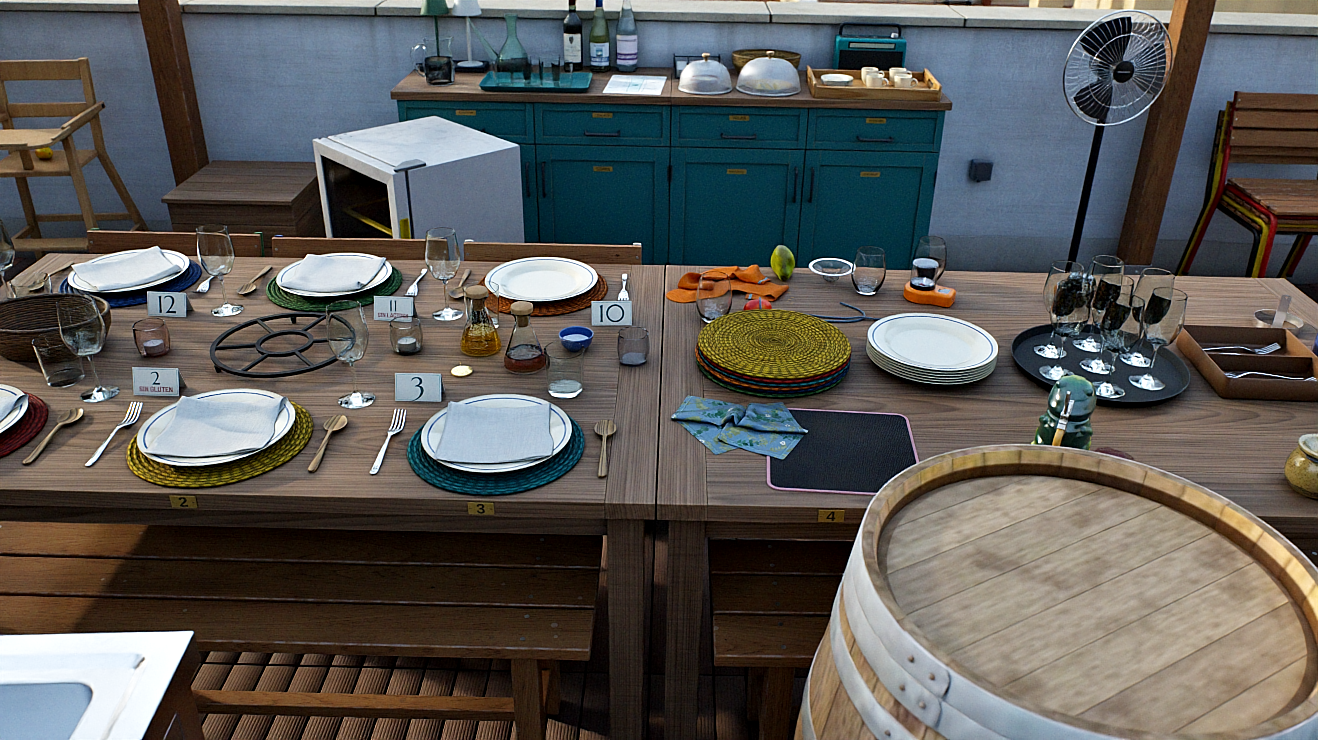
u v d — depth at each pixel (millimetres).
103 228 4526
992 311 2448
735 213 3961
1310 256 4512
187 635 1328
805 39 4116
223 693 2164
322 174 3286
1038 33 4092
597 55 4031
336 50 4160
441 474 1792
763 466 1846
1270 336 2285
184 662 1304
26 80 4230
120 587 1980
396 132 3345
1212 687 1166
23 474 1784
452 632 1888
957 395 2086
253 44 4152
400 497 1744
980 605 1284
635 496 1758
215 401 1955
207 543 2104
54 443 1873
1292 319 2413
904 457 1875
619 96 3736
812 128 3795
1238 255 4515
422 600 1963
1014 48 4121
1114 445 1927
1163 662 1200
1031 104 4224
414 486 1773
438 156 3118
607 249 2697
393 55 4166
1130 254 4306
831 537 1850
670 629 1928
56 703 1284
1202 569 1352
